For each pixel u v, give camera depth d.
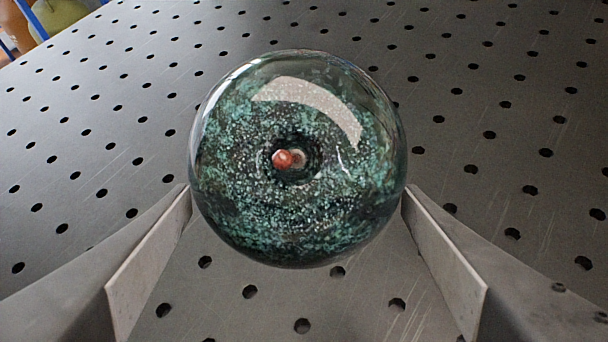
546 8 0.515
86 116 0.508
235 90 0.124
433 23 0.529
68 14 1.870
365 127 0.121
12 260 0.375
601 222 0.313
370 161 0.121
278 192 0.120
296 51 0.130
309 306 0.305
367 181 0.121
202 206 0.131
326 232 0.122
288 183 0.122
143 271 0.103
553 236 0.312
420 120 0.416
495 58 0.464
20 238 0.391
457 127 0.402
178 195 0.138
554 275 0.292
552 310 0.075
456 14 0.536
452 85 0.444
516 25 0.500
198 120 0.130
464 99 0.427
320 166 0.121
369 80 0.130
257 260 0.134
